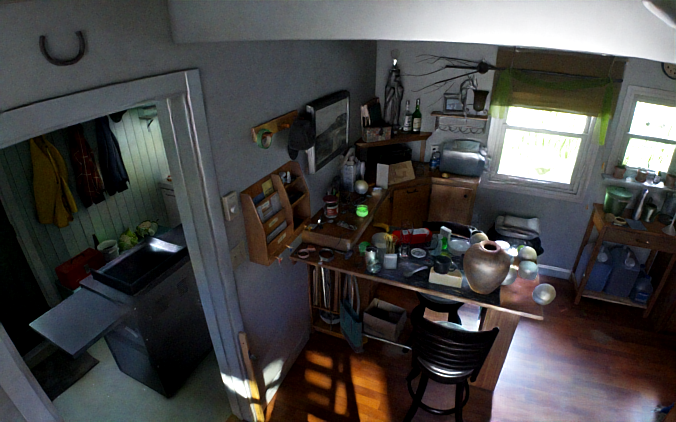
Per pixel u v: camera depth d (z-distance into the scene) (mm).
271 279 2136
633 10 682
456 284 2006
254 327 2042
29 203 2462
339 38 967
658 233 2578
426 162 3516
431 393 2402
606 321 2920
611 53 738
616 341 2712
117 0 957
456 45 2976
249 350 1906
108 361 2602
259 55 1653
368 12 909
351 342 2496
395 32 906
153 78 1123
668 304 2643
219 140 1504
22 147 2345
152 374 2236
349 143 2995
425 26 872
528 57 2771
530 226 3119
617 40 722
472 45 2927
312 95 2224
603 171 2931
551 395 2330
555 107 2817
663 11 552
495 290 1982
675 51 677
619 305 3086
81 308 1936
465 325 2961
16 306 2452
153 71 1134
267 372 2290
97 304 1972
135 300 1971
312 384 2481
